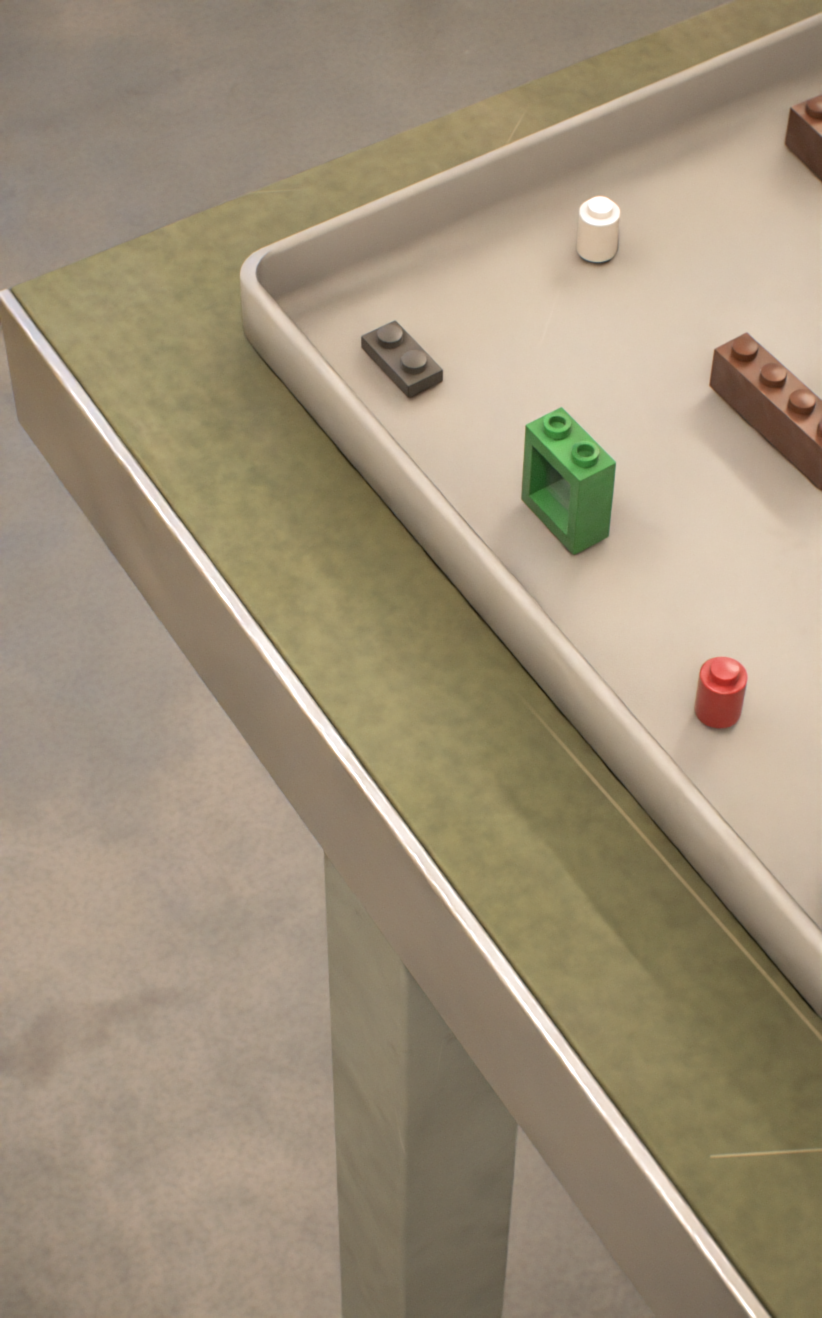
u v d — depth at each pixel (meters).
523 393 0.459
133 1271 1.271
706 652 0.421
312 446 0.454
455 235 0.484
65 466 0.488
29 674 1.511
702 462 0.448
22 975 1.380
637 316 0.471
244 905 1.409
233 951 1.390
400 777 0.408
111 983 1.377
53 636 1.529
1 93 1.851
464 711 0.417
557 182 0.491
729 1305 0.356
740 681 0.404
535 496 0.437
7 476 1.612
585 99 0.516
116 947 1.391
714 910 0.393
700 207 0.491
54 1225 1.287
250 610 0.430
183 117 1.835
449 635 0.427
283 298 0.470
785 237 0.485
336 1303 1.261
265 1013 1.366
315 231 0.464
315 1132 1.321
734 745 0.409
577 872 0.397
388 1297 0.777
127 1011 1.366
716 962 0.387
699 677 0.405
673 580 0.431
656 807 0.396
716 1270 0.355
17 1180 1.303
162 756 1.473
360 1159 0.733
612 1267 1.274
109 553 1.571
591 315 0.472
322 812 0.432
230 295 0.479
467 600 0.432
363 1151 0.725
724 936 0.390
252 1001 1.370
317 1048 1.352
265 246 0.487
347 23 1.905
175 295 0.479
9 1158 1.310
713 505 0.442
